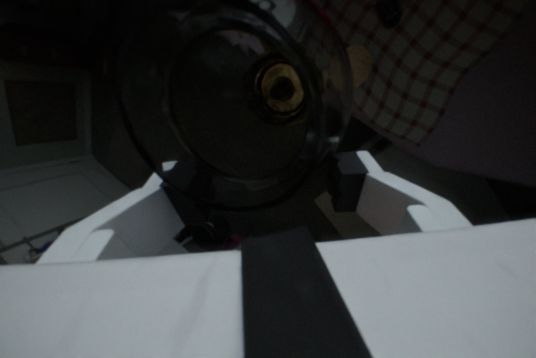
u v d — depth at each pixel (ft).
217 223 5.591
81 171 6.516
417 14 0.952
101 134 6.577
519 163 1.033
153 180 0.195
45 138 5.617
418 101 1.096
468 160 1.118
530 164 1.016
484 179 1.423
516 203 3.383
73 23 4.640
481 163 1.100
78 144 6.607
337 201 0.230
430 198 0.169
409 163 1.564
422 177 1.569
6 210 4.516
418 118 1.127
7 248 3.359
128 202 0.167
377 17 1.006
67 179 6.073
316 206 4.797
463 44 0.934
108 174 7.030
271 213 5.324
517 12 0.814
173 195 0.197
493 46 0.893
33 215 4.829
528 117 0.948
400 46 1.029
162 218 0.196
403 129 1.173
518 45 0.861
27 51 3.761
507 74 0.918
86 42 4.927
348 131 3.937
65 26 4.541
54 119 5.551
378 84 1.129
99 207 6.013
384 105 1.157
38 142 5.509
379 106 1.171
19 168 5.361
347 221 1.934
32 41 3.775
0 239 4.053
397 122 1.167
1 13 3.470
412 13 0.958
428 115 1.105
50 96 5.144
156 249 0.198
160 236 0.199
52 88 5.078
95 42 4.818
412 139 1.177
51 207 5.225
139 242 0.179
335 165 0.234
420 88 1.070
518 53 0.872
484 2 0.843
